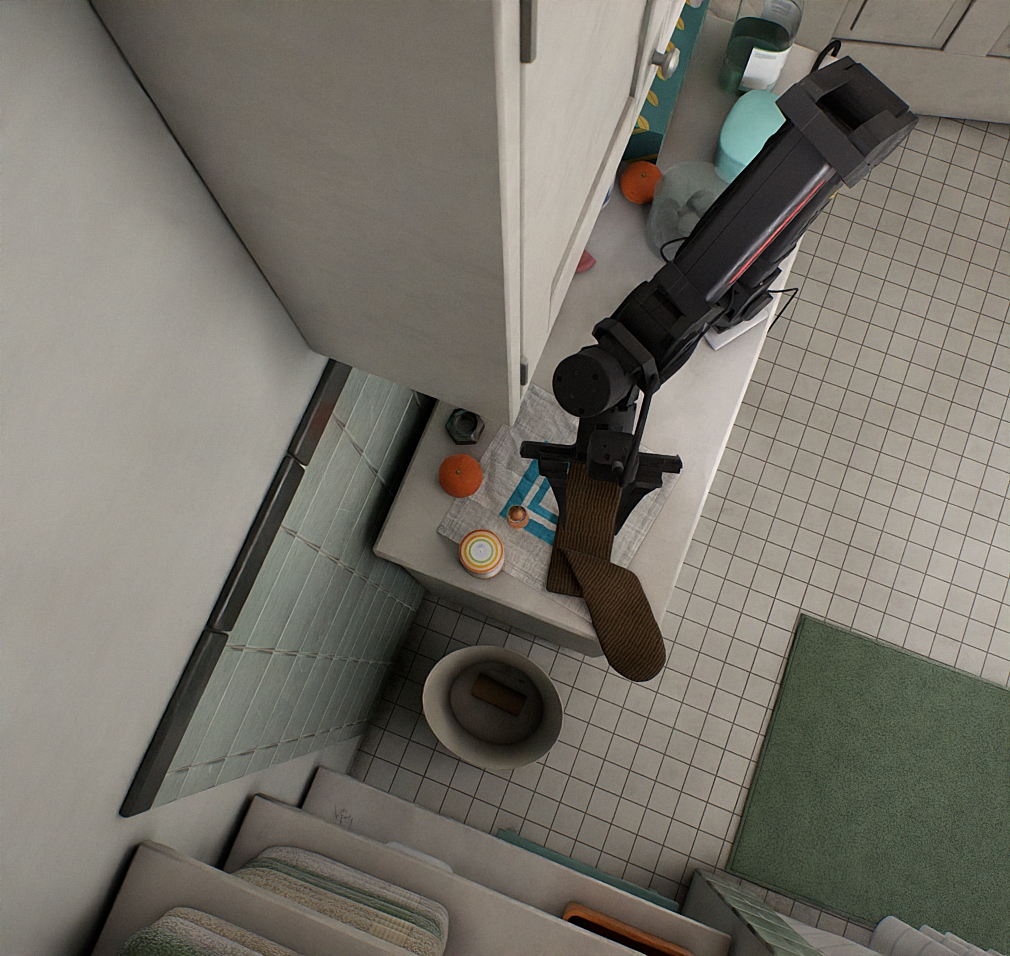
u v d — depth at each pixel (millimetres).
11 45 355
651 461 1059
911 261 2161
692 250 927
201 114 443
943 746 1940
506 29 310
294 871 1050
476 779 1935
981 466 2064
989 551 2027
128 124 443
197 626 779
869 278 2153
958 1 1868
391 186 437
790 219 911
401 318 614
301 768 1450
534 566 1181
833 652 1978
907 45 2011
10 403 436
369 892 1065
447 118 363
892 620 1998
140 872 811
